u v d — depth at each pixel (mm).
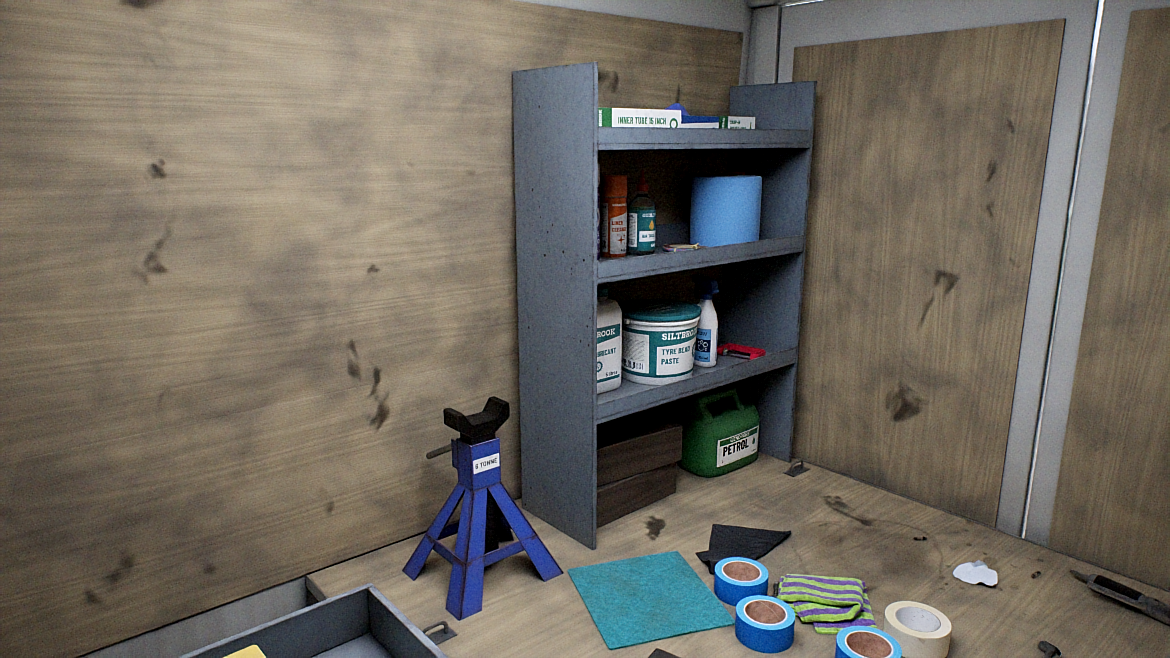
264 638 529
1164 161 1544
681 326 1920
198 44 1324
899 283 2010
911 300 1992
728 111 2252
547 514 1902
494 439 1614
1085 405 1720
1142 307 1610
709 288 2059
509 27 1710
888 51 1938
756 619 1512
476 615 1539
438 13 1593
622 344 1985
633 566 1708
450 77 1647
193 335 1436
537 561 1656
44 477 1331
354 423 1696
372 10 1503
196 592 1537
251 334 1506
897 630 1416
